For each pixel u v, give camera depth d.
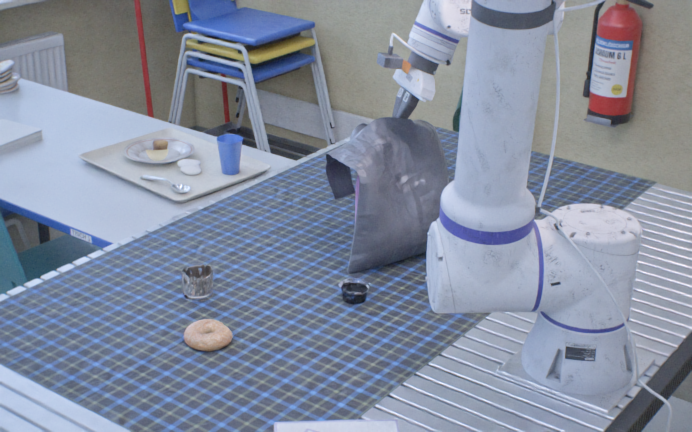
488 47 1.591
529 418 1.820
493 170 1.691
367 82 4.592
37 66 4.313
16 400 1.831
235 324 2.078
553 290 1.801
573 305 1.828
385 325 2.088
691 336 2.084
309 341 2.027
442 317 2.121
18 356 1.956
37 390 1.860
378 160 2.235
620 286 1.816
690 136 3.814
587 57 3.950
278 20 4.507
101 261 2.307
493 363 1.973
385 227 2.236
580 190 2.725
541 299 1.810
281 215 2.545
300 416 1.806
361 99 4.641
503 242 1.743
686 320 2.134
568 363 1.863
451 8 2.035
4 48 4.165
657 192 2.727
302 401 1.847
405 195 2.287
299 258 2.342
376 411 1.826
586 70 3.970
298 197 2.644
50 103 3.508
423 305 2.163
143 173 2.978
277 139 4.938
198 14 4.488
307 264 2.316
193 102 5.252
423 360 1.975
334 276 2.269
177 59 5.085
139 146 3.120
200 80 5.190
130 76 4.871
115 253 2.343
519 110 1.639
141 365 1.938
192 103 5.248
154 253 2.348
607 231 1.801
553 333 1.873
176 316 2.101
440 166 2.314
